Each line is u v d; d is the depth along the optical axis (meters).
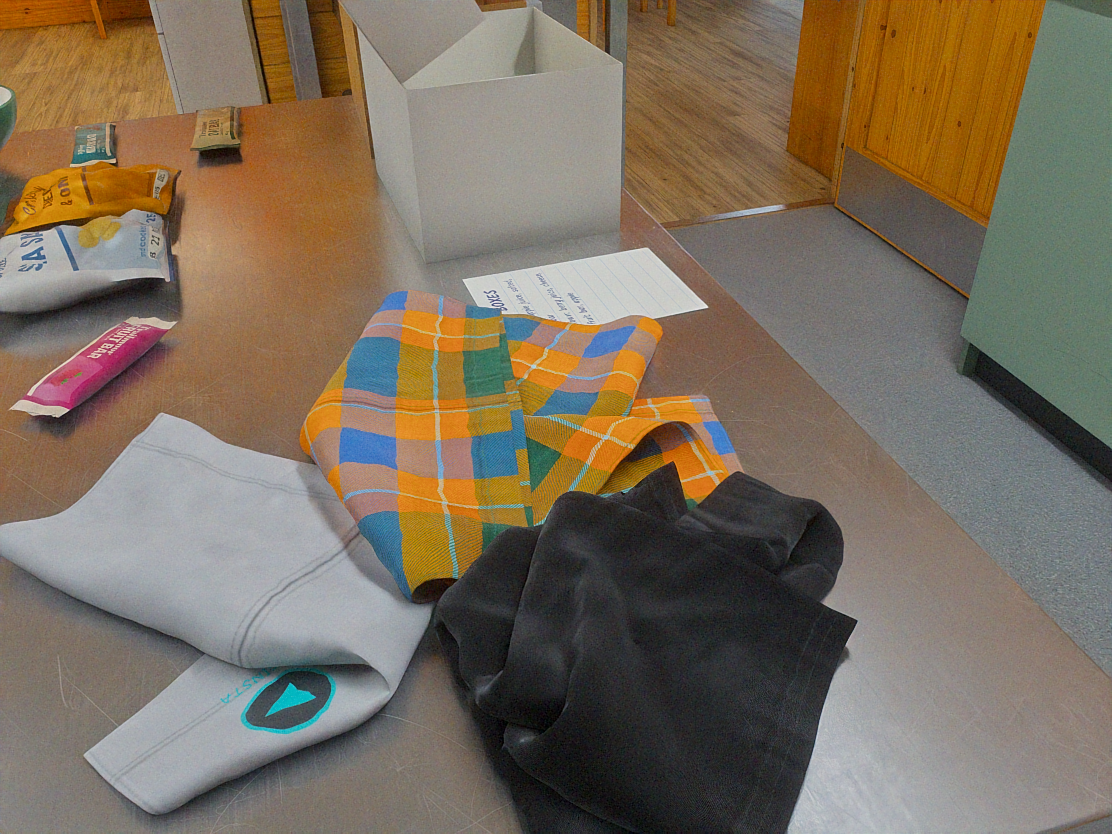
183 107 2.858
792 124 3.388
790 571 0.430
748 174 3.281
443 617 0.388
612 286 0.676
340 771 0.357
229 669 0.394
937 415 2.073
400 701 0.383
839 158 2.998
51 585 0.430
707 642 0.380
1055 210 1.808
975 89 2.331
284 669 0.392
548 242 0.741
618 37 2.043
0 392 0.583
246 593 0.399
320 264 0.720
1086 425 1.835
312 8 2.282
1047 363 1.903
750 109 3.873
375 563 0.442
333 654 0.377
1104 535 1.747
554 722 0.321
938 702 0.375
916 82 2.538
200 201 0.831
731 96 4.026
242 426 0.546
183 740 0.362
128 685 0.394
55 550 0.437
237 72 2.848
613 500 0.448
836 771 0.351
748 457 0.509
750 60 4.484
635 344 0.574
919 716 0.370
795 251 2.769
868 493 0.482
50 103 4.222
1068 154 1.753
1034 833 0.330
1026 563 1.693
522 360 0.582
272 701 0.375
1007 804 0.339
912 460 1.945
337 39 2.337
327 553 0.441
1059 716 0.368
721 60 4.498
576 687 0.325
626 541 0.410
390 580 0.428
